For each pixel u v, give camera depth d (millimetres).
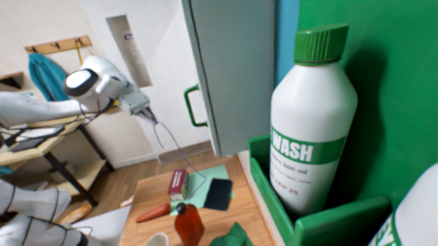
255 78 299
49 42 1531
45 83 1655
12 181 2133
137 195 812
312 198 169
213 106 312
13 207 543
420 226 61
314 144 132
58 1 1419
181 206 489
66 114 581
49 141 1527
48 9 1432
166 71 1720
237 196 715
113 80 487
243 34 259
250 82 301
